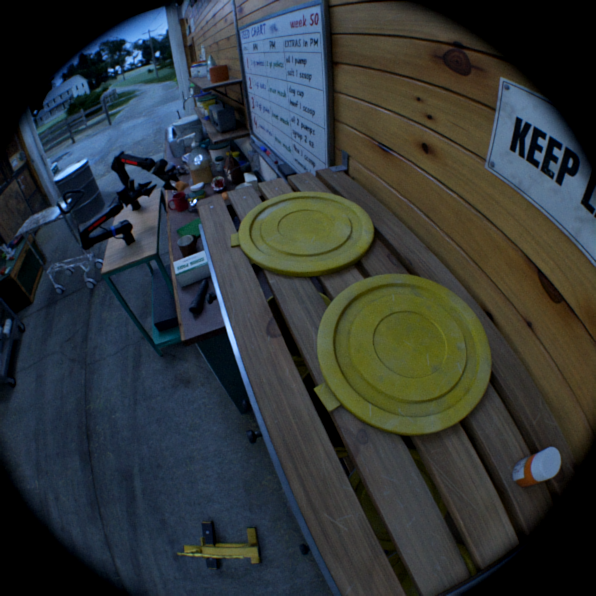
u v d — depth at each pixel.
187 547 0.999
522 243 0.319
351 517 0.267
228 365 1.340
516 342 0.381
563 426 0.284
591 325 0.225
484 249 0.401
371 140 0.579
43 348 2.208
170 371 2.021
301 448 0.326
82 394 1.905
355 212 0.582
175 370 2.025
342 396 0.350
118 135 7.223
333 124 0.690
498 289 0.400
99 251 3.057
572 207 0.210
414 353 0.381
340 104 0.618
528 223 0.296
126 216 1.753
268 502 1.444
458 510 0.249
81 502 1.350
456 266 0.485
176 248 1.441
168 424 1.769
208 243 0.571
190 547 1.001
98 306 2.485
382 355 0.384
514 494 0.240
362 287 0.454
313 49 0.563
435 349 0.381
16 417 1.718
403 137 0.476
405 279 0.459
